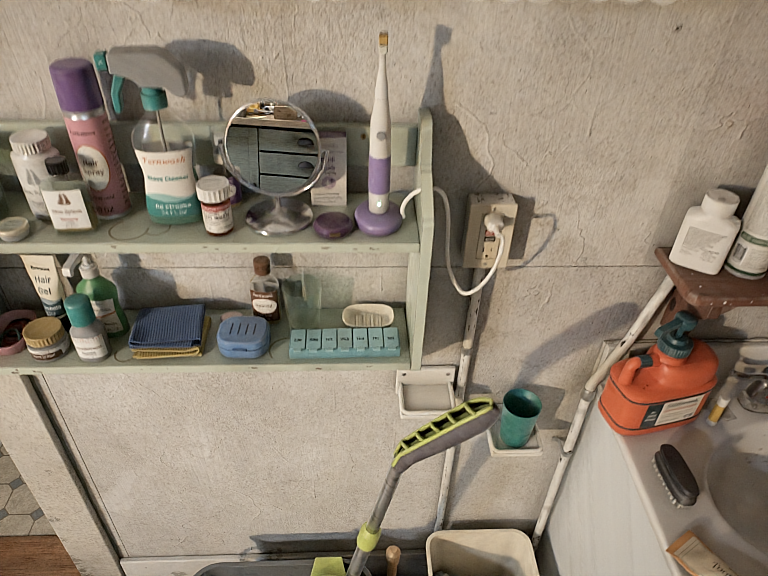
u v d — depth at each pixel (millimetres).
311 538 1506
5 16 722
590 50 778
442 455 1313
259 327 941
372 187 789
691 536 896
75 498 1318
